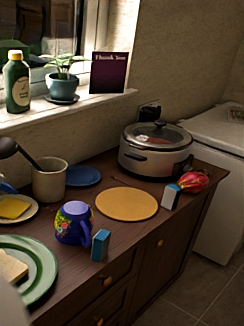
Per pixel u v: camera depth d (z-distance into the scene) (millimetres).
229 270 1947
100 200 1130
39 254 890
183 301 1734
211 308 1714
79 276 863
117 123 1453
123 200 1143
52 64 1213
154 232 1128
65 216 900
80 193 1169
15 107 1040
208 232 1876
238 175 1616
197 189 1194
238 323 1655
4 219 1007
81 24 1222
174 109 1787
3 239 922
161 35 1378
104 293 1058
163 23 1348
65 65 1107
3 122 999
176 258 1573
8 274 810
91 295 1007
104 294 1062
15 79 988
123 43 1293
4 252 868
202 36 1630
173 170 1248
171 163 1225
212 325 1632
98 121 1346
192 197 1214
